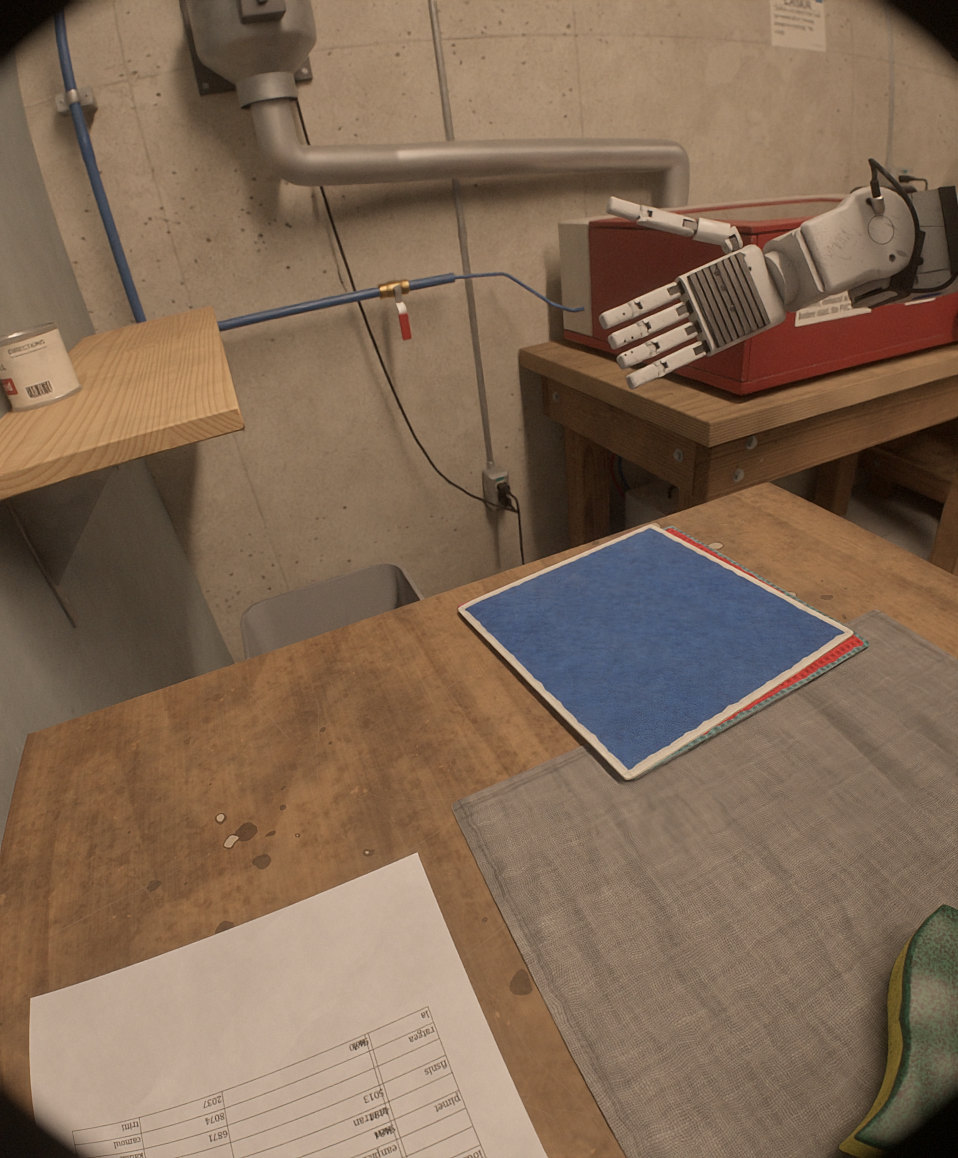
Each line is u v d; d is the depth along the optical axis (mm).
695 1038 227
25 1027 249
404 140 1208
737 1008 234
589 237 1245
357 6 1049
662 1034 230
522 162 1223
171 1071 234
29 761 403
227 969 273
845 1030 218
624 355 548
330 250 1259
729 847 296
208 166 1096
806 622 418
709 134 1446
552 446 1711
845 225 494
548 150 1230
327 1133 212
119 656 736
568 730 375
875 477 2250
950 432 2213
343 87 1116
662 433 1175
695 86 1371
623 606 460
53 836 347
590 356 1380
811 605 444
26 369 560
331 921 290
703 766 339
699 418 991
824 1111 195
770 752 340
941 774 309
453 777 356
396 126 1188
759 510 567
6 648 460
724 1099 206
